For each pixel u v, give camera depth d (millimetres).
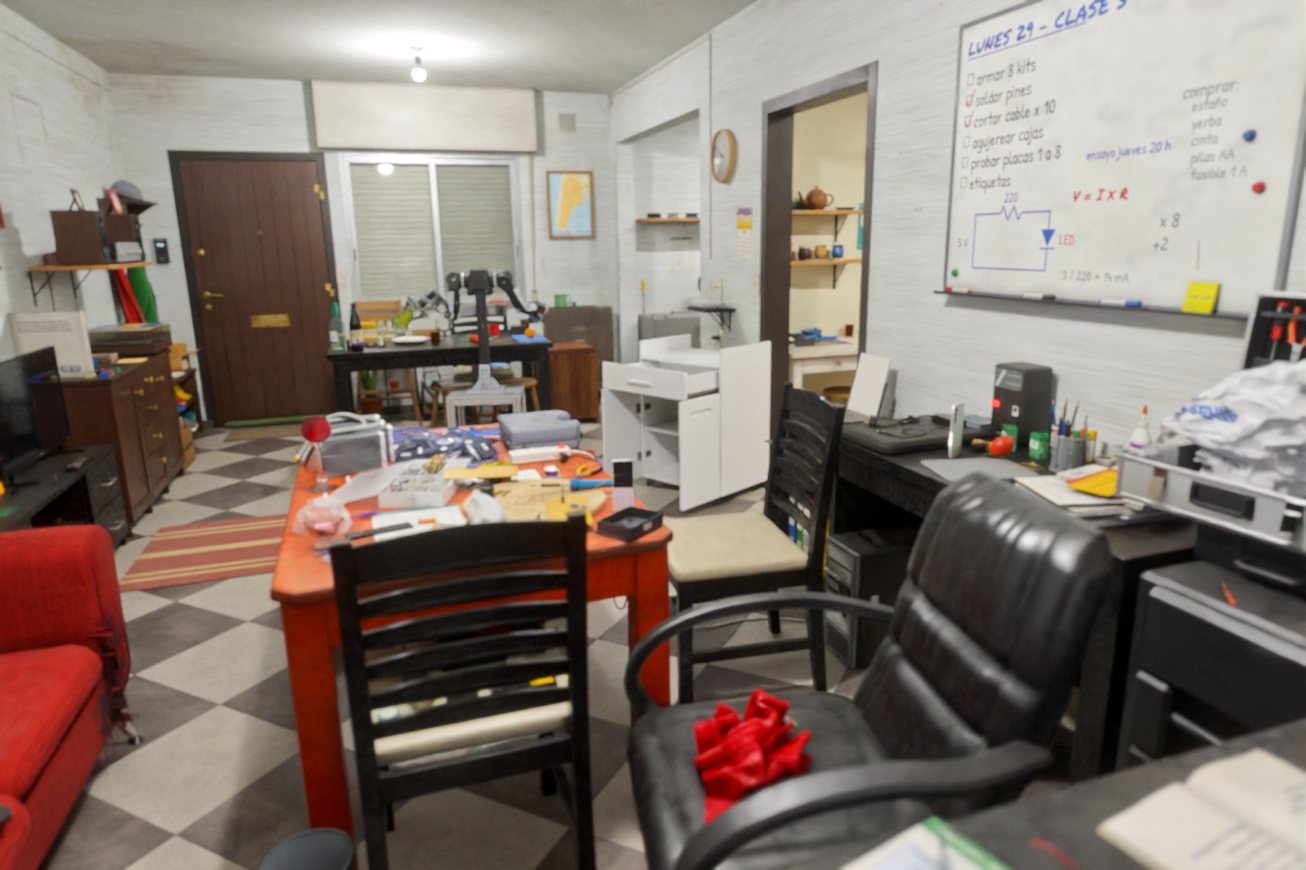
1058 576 1209
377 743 1568
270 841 1969
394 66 5650
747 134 4466
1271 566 1555
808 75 3804
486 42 5011
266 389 6486
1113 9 2232
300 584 1634
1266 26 1862
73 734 1942
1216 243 2017
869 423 2670
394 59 5435
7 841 1447
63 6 4129
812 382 5402
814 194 4943
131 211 5840
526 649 1552
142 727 2445
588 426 6302
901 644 1554
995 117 2685
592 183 6956
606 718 2453
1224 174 1983
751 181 4471
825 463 2406
